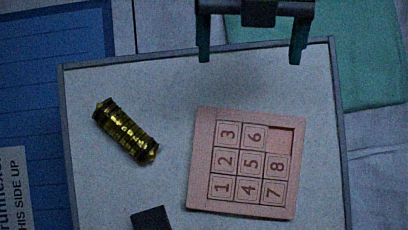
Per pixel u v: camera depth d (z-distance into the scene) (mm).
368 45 1049
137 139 753
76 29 1065
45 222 1058
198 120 771
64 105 784
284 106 787
